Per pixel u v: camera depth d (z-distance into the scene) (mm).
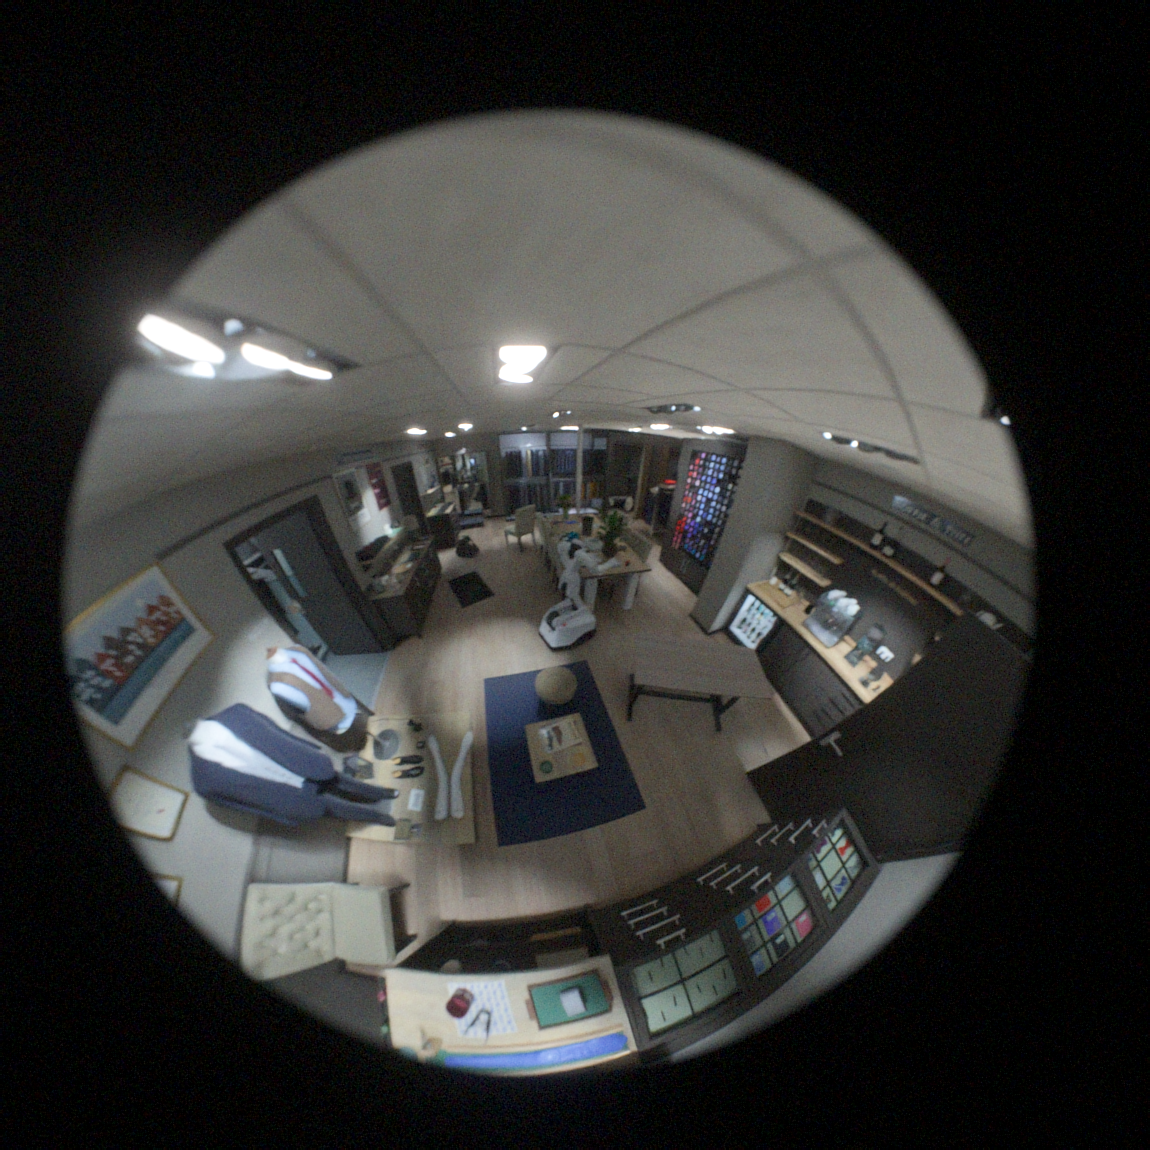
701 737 1819
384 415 1083
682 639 1953
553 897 893
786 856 482
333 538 1792
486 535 5866
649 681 1636
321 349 229
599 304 271
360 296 146
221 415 213
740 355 344
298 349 189
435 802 1372
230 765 356
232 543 729
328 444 1412
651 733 1933
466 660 2719
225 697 578
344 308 155
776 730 1680
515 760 1789
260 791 429
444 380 715
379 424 1325
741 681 1525
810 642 1569
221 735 375
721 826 1135
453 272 159
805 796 824
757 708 1936
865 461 743
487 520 6855
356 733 1665
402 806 1297
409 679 2455
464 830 1222
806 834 531
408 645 2890
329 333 198
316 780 776
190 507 428
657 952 285
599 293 235
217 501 594
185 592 432
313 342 198
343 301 140
